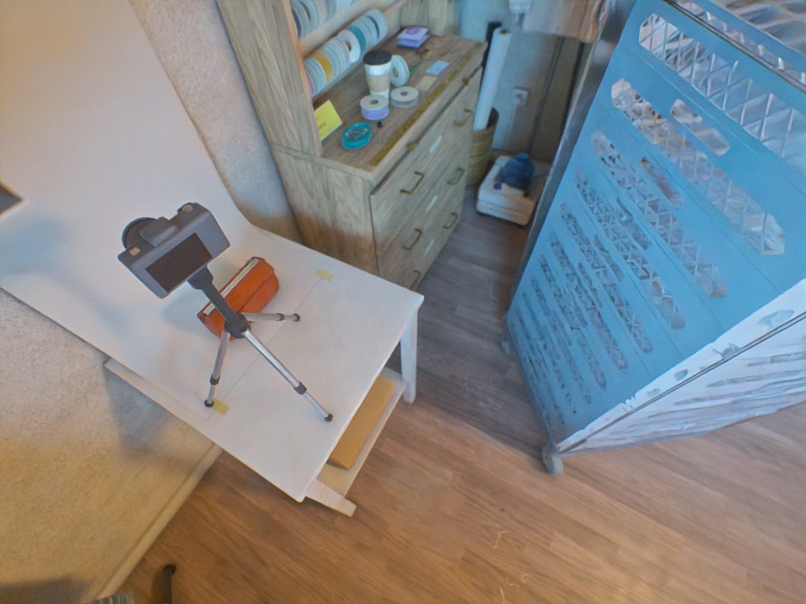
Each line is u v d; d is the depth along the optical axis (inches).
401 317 34.07
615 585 44.42
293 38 28.93
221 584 47.01
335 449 43.85
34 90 21.91
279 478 27.07
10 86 20.98
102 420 36.17
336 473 45.49
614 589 44.22
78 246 27.24
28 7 20.40
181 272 17.61
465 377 60.20
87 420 34.73
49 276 26.36
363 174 36.38
